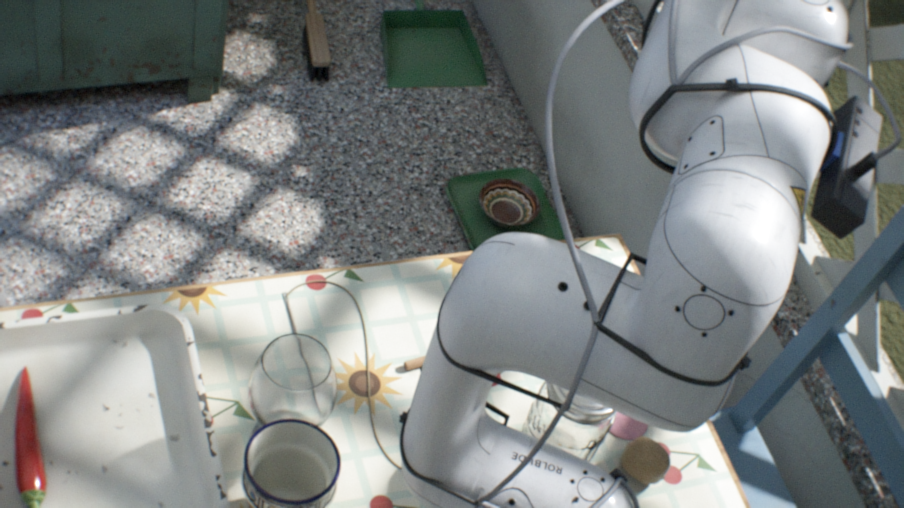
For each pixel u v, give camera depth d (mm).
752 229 600
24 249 2111
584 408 1066
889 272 1371
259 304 1230
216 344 1187
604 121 2254
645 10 2138
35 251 2114
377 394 1189
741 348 626
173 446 1101
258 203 2294
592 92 2286
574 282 669
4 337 1112
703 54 677
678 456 1211
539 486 814
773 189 624
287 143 2411
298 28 2645
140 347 1163
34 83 2251
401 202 2369
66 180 2234
